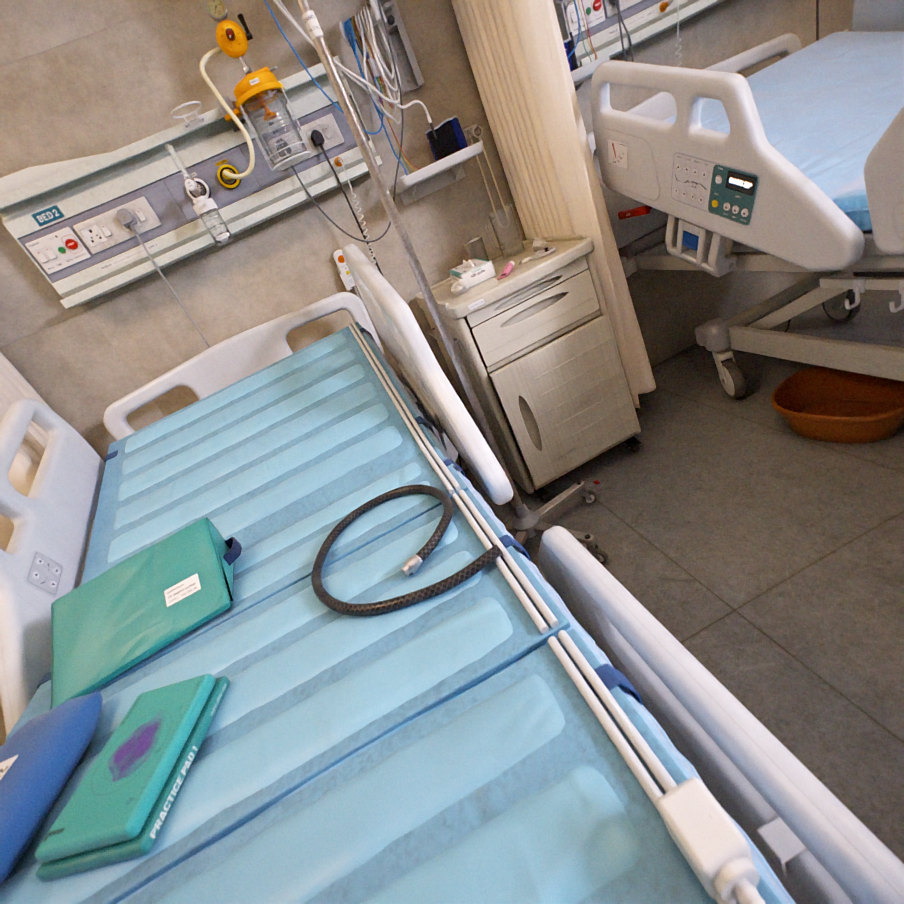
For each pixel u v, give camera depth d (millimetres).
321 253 1750
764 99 1500
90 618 858
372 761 496
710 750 589
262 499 1097
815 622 1041
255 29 1505
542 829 384
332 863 428
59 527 1177
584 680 473
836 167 1173
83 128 1471
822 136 1275
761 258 1368
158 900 469
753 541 1268
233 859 467
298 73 1484
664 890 335
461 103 1719
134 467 1341
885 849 392
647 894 336
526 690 489
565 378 1582
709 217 1290
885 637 970
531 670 511
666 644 587
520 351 1546
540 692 482
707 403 1871
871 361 1325
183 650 793
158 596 859
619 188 1555
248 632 755
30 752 637
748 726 484
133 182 1488
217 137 1508
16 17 1370
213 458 1269
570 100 1392
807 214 1056
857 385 1545
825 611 1052
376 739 521
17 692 901
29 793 596
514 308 1489
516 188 1774
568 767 418
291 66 1556
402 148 1713
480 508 797
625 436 1722
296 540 953
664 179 1368
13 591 981
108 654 811
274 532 1023
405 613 652
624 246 2058
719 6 1857
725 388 1848
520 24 1344
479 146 1586
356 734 530
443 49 1653
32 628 978
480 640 565
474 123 1750
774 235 1147
